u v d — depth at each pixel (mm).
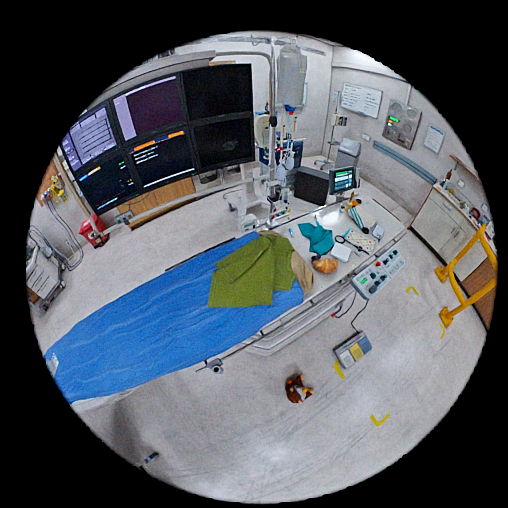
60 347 541
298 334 1219
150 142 802
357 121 2458
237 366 1356
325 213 1204
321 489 622
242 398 1201
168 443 900
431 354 1223
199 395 1200
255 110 2335
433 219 1780
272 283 778
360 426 974
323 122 3067
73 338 593
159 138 811
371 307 1612
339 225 1133
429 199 1712
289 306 785
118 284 1810
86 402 694
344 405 1114
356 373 1264
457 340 1222
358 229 1114
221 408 1146
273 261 845
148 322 690
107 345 608
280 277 813
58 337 1291
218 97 750
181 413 1092
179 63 481
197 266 859
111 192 899
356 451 829
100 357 567
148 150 835
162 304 742
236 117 900
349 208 1211
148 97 569
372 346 1387
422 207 1879
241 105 842
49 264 1501
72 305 1598
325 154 3685
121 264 1987
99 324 663
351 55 1387
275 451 922
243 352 1426
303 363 1358
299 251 1007
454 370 1024
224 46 1170
